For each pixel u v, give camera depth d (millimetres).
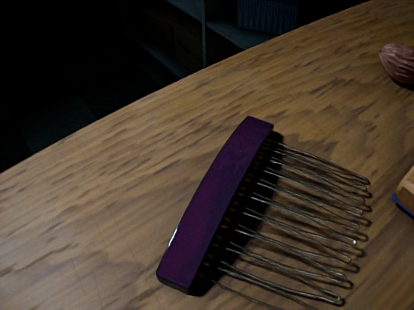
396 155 167
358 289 128
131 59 1804
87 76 1731
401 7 263
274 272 134
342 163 165
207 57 1305
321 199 153
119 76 1721
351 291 127
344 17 246
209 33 1239
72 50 1767
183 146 172
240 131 161
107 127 180
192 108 187
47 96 1649
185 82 200
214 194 138
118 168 164
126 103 1603
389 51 189
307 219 138
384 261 134
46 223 146
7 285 128
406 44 228
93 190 157
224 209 135
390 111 186
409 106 189
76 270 134
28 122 1546
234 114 184
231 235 144
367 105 189
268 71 205
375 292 127
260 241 142
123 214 150
